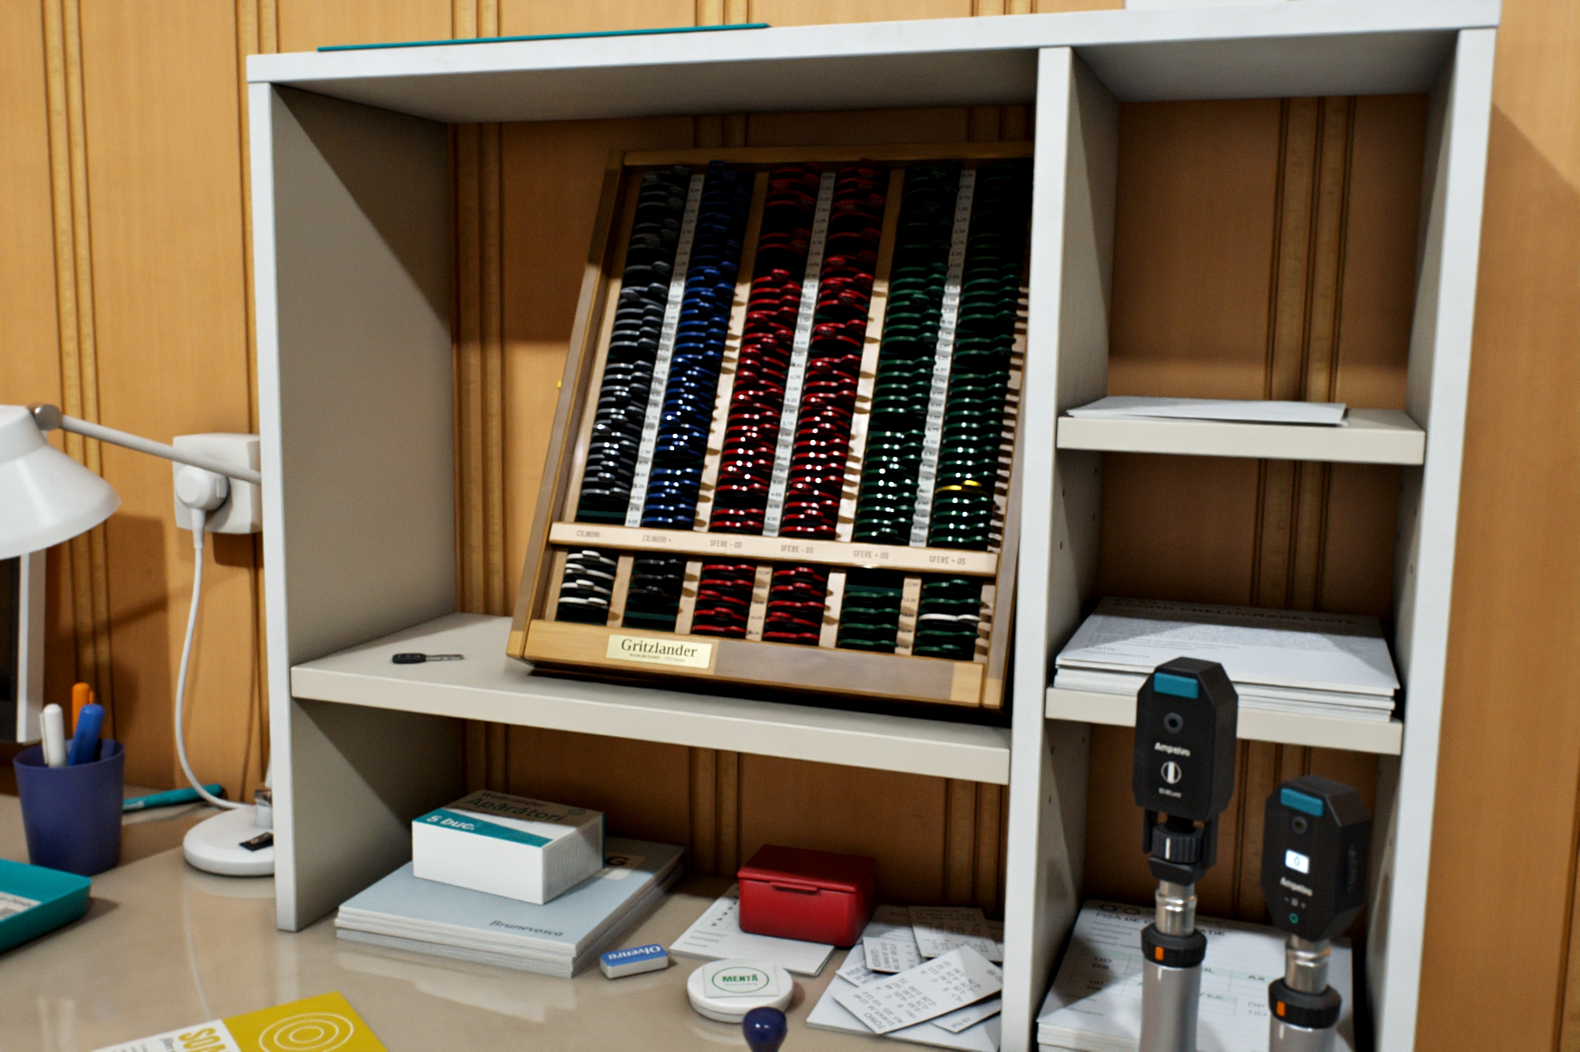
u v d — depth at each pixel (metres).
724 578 0.998
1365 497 1.000
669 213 1.107
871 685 0.928
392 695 1.016
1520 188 0.945
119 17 1.299
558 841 1.080
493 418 1.222
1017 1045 0.891
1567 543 0.962
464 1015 0.949
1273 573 1.027
